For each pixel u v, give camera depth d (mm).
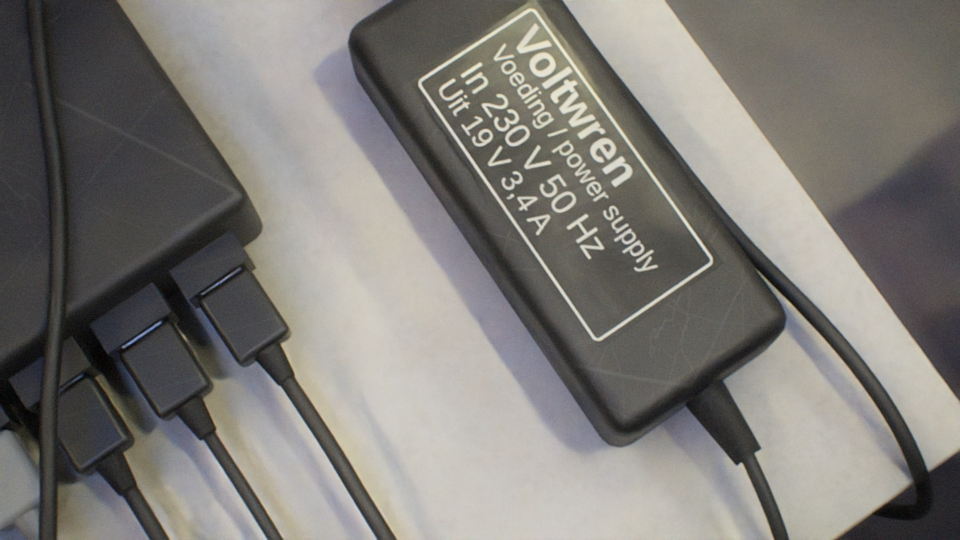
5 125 400
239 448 421
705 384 395
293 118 441
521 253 399
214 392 424
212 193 396
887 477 418
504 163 404
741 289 397
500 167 404
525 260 399
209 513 417
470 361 426
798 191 436
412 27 413
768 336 397
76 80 403
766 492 401
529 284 398
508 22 413
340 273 431
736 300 396
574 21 415
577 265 398
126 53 404
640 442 421
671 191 403
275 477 419
